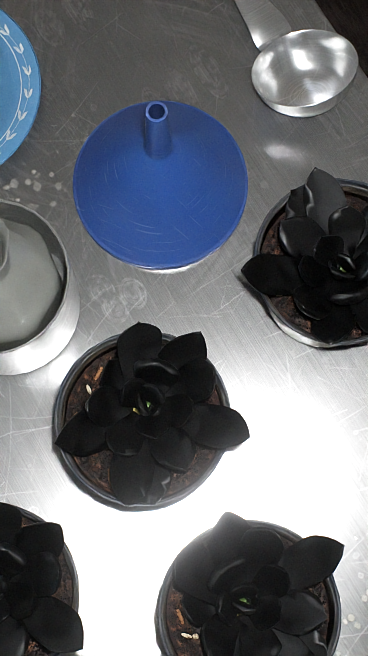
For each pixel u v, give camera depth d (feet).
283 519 2.218
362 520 2.219
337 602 1.946
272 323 2.300
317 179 2.042
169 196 2.183
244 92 2.405
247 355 2.286
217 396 2.069
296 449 2.247
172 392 2.002
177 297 2.310
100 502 2.222
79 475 1.995
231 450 2.245
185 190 2.189
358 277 2.006
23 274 2.311
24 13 2.439
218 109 2.397
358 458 2.244
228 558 1.887
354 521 2.218
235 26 2.437
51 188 2.357
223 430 1.953
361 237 2.090
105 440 2.003
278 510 2.222
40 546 1.945
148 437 1.949
